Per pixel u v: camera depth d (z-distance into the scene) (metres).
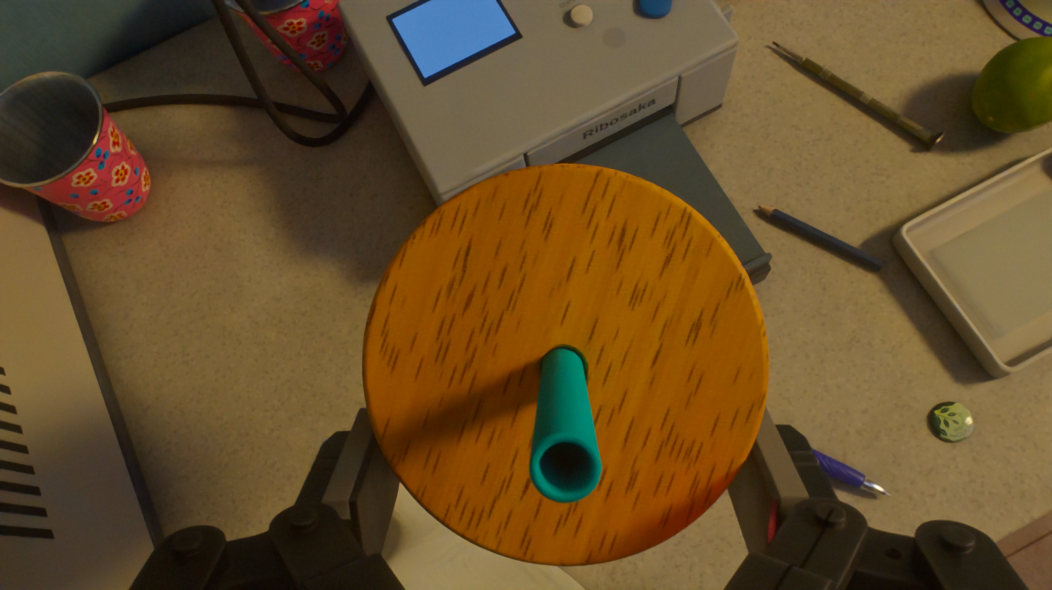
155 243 0.601
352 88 0.625
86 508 0.460
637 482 0.161
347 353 0.560
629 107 0.514
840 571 0.128
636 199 0.157
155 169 0.621
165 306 0.585
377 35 0.532
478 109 0.509
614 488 0.161
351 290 0.574
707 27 0.511
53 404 0.482
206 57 0.648
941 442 0.503
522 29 0.523
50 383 0.490
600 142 0.545
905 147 0.565
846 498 0.498
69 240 0.609
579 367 0.145
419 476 0.163
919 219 0.527
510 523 0.163
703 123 0.586
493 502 0.163
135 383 0.569
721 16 0.512
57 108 0.570
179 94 0.632
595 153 0.544
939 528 0.136
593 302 0.159
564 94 0.506
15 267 0.519
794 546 0.134
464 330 0.161
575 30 0.519
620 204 0.157
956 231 0.540
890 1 0.601
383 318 0.161
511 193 0.158
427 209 0.587
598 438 0.161
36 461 0.437
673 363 0.159
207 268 0.591
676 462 0.160
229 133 0.624
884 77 0.583
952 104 0.571
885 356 0.522
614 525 0.162
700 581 0.492
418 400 0.162
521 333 0.160
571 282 0.159
